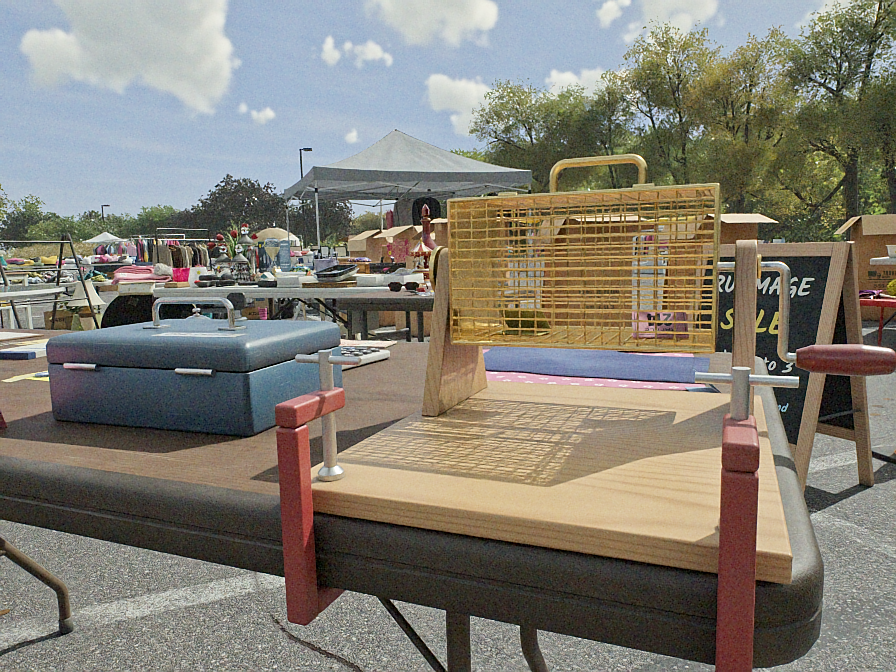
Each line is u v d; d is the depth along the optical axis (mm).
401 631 1594
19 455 571
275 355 639
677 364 905
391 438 535
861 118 32273
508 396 676
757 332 2463
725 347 2573
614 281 5746
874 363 511
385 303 2430
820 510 2245
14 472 539
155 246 10546
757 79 41669
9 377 956
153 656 1519
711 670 1418
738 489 301
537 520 368
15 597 1802
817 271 2297
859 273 7476
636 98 48499
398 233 6858
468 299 580
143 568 1951
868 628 1557
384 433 550
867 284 7461
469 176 10882
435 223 5695
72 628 1630
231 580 1866
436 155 11645
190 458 550
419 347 1149
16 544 2139
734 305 523
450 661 680
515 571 372
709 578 335
